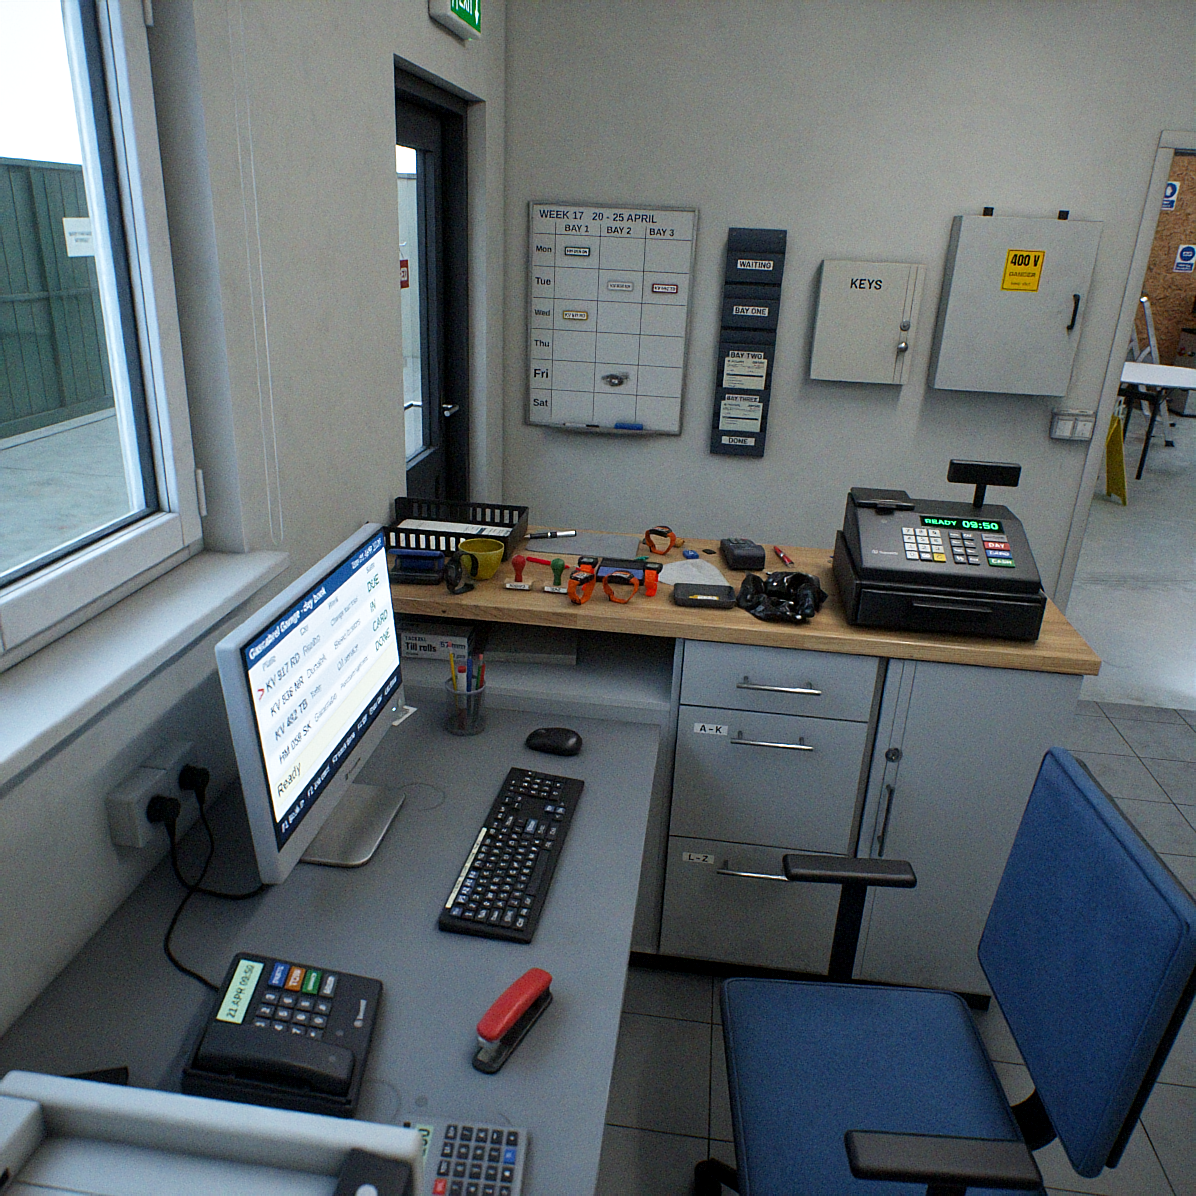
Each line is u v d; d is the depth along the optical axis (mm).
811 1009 1643
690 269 3388
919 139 3170
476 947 1356
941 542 1973
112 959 1304
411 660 2177
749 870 2136
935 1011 1648
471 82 2856
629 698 2050
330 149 1909
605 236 3387
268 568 1643
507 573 2154
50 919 1254
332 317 1990
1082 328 3310
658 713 2046
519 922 1383
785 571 2087
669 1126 1943
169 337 1502
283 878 1327
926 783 2004
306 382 1892
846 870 1670
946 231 3257
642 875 2199
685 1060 2099
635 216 3351
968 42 3056
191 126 1456
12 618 1211
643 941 2265
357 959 1324
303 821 1388
